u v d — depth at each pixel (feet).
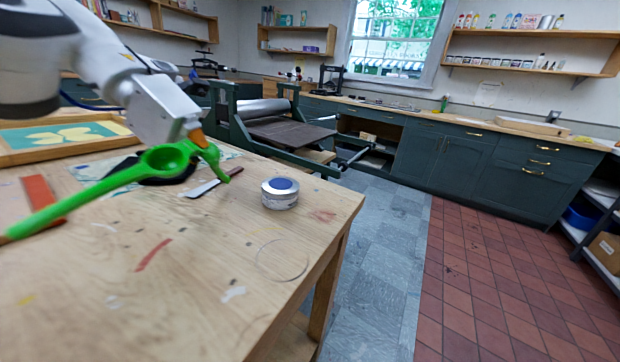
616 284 4.315
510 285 4.601
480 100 8.016
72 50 0.995
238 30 12.884
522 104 7.465
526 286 4.626
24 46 0.845
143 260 1.079
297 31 10.958
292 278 1.083
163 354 0.750
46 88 1.014
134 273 1.010
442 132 7.135
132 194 1.564
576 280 4.955
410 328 3.545
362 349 3.190
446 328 3.613
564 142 5.688
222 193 1.711
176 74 1.344
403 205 7.139
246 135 3.063
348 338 3.303
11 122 2.372
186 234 1.271
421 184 7.991
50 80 1.007
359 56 9.940
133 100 1.079
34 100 1.008
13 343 0.730
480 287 4.462
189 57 10.973
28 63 0.890
